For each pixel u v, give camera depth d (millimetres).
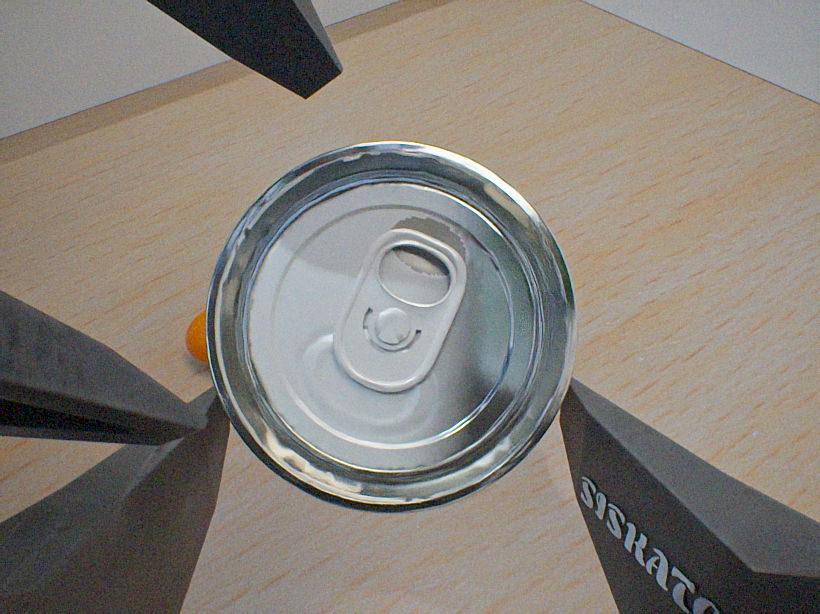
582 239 533
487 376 101
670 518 87
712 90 677
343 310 99
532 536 370
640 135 628
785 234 527
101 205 590
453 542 369
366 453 100
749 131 625
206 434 111
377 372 100
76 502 85
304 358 101
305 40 119
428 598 349
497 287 101
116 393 69
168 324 489
